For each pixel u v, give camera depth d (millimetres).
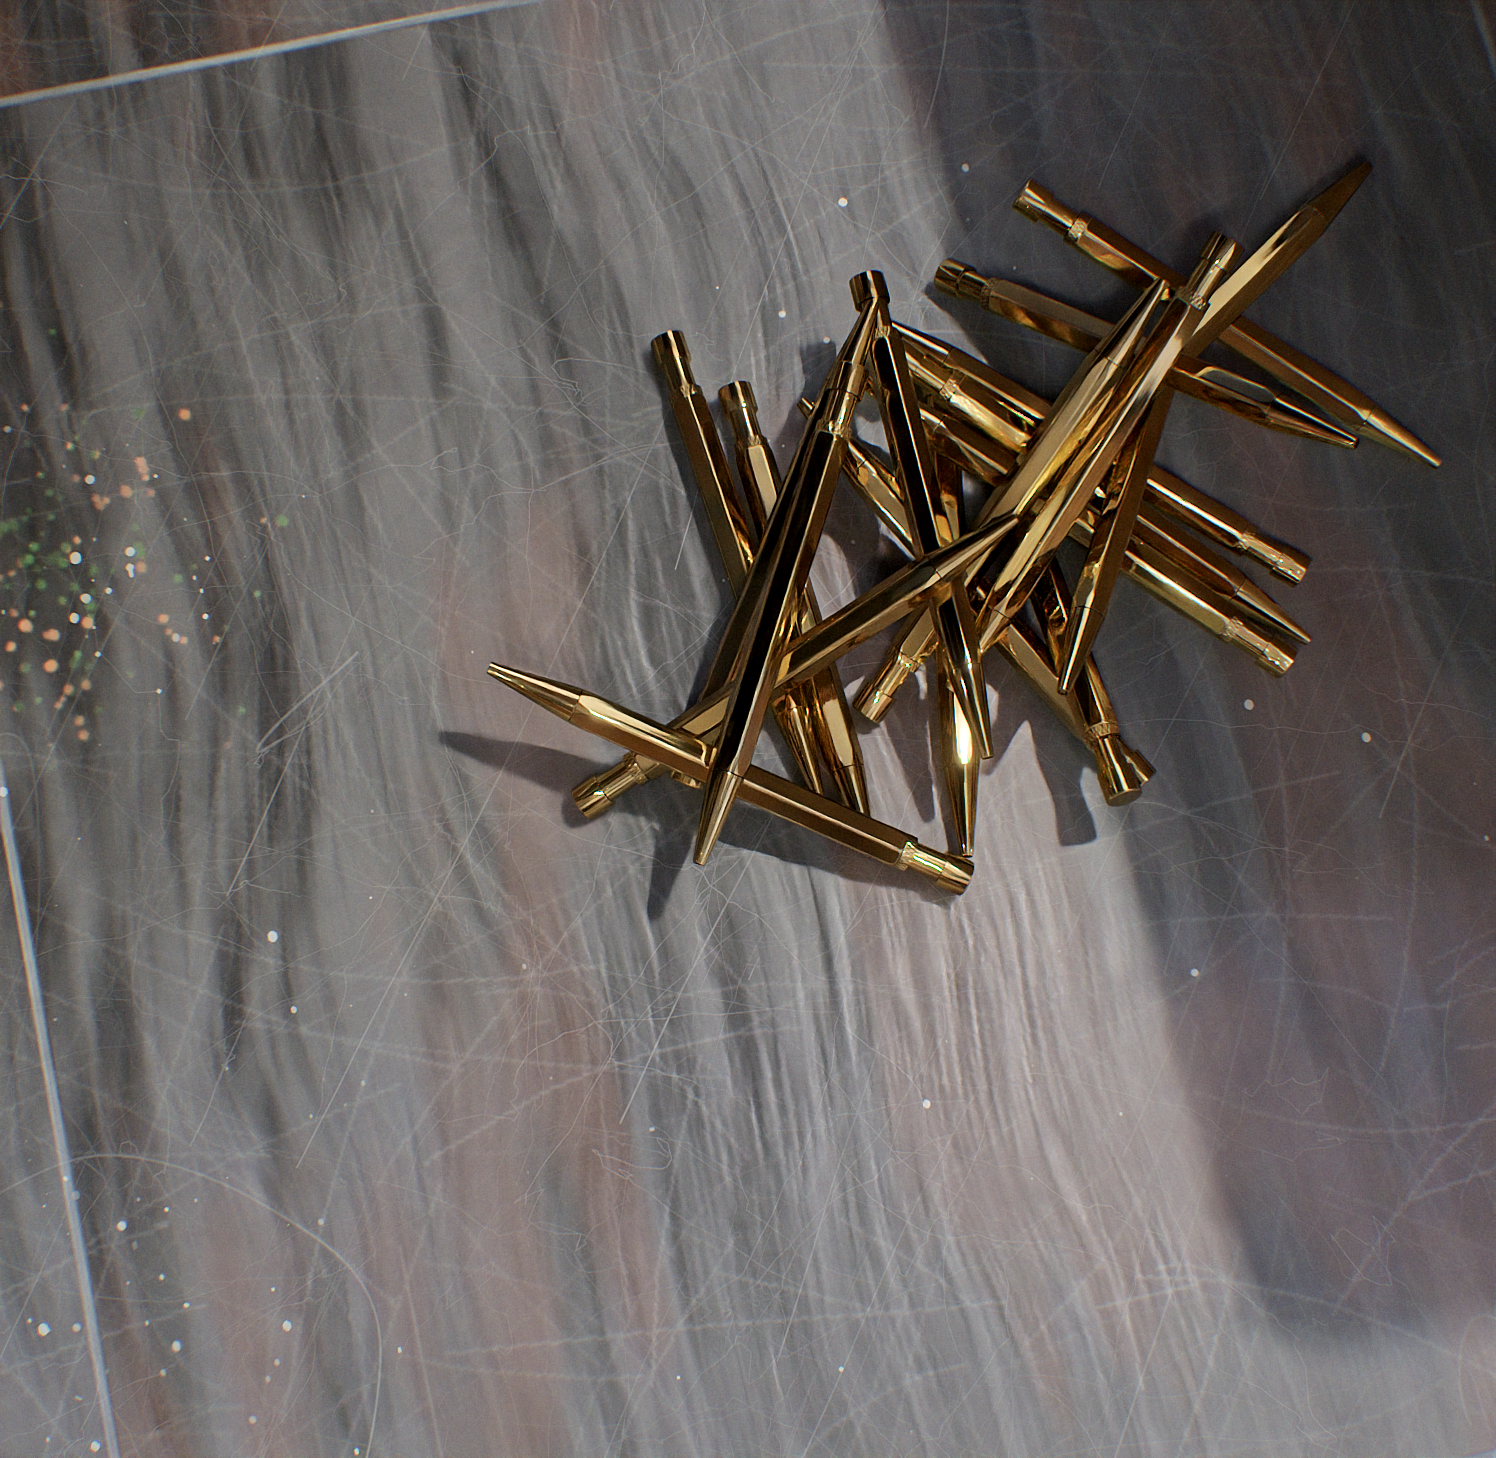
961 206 827
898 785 781
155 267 817
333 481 801
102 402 806
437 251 820
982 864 776
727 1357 740
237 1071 756
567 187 826
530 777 779
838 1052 761
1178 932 772
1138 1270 748
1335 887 776
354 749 780
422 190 825
